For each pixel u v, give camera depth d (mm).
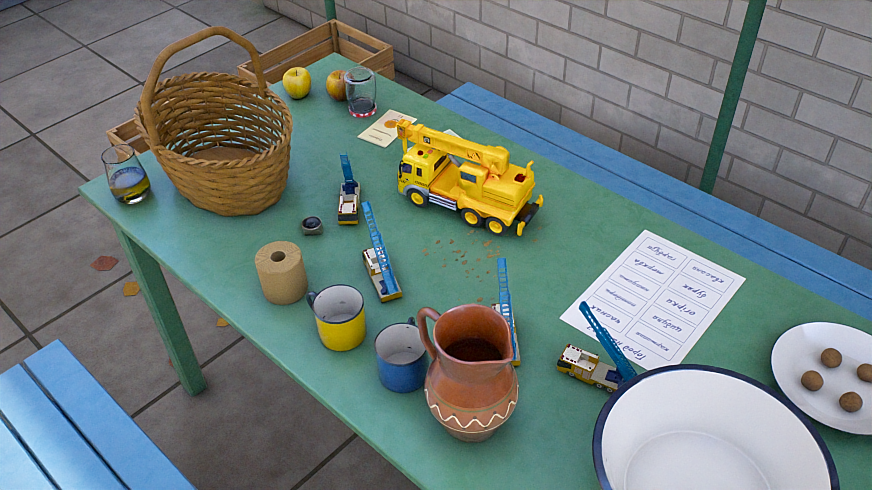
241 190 1492
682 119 2451
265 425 2078
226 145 1739
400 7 3123
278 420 2088
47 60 3524
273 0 3758
